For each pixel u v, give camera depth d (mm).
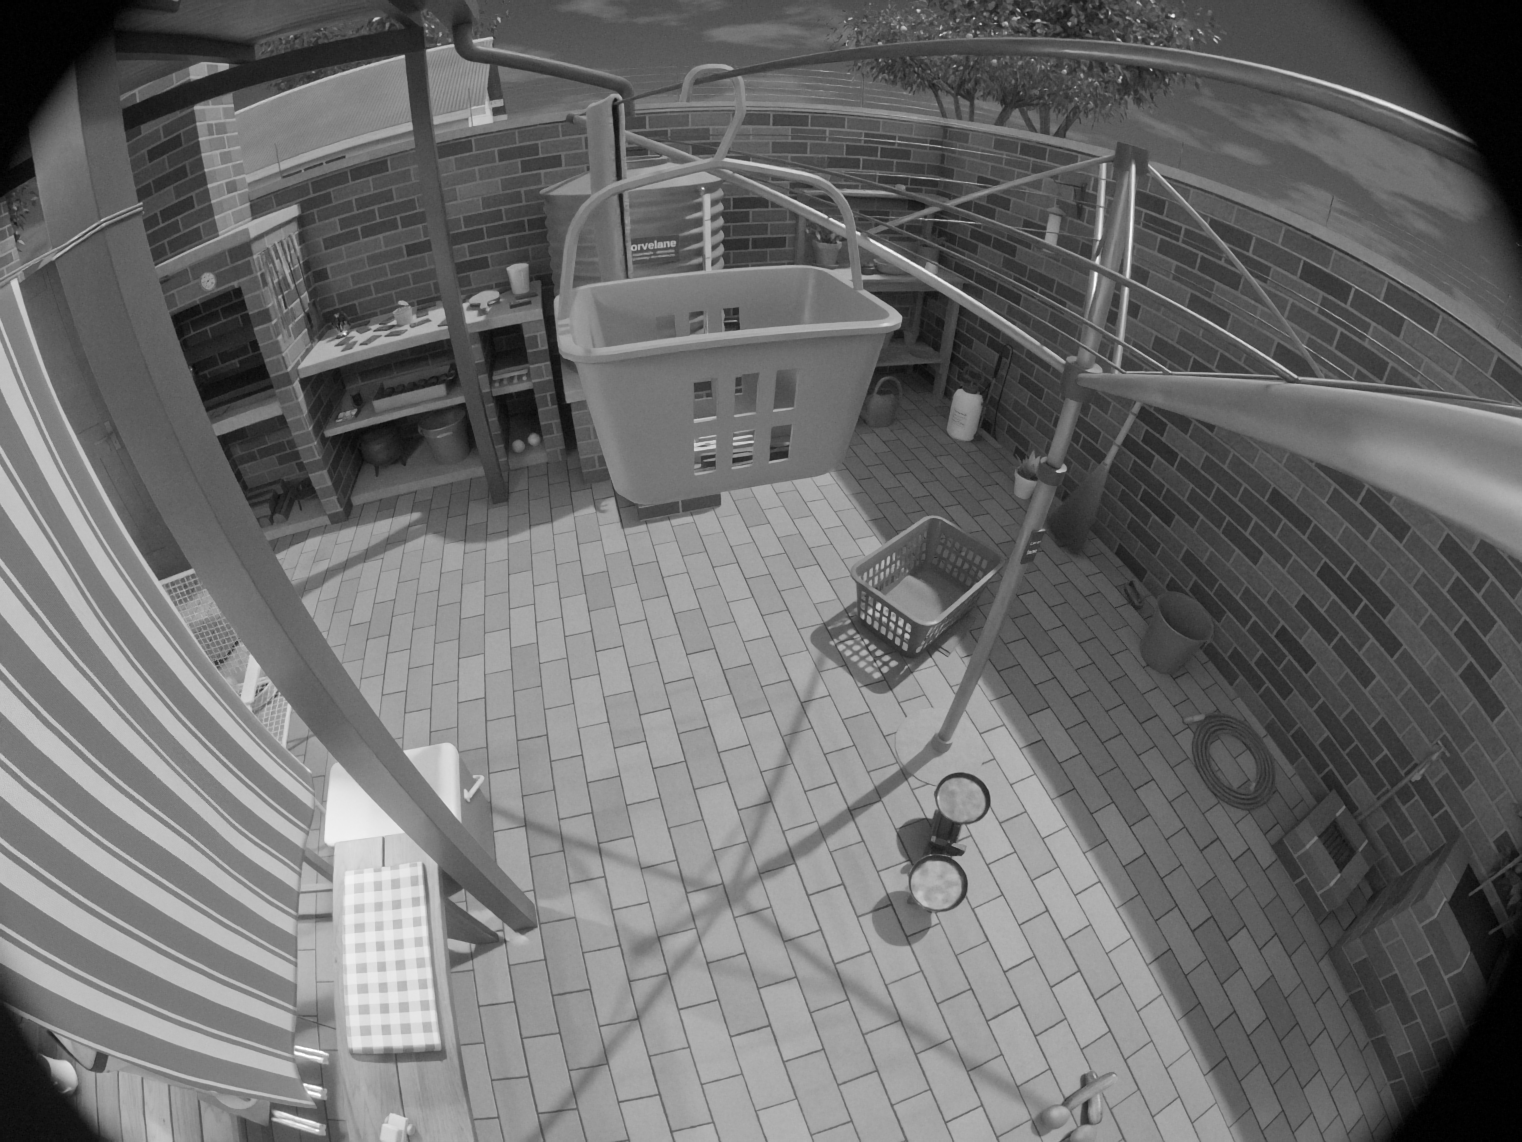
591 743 1996
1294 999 1133
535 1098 1155
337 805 1389
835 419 371
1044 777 1879
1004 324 1074
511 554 2704
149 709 382
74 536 301
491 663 2237
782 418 359
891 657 2281
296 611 679
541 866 1665
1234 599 2048
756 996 1405
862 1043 1298
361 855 1209
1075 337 2634
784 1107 1174
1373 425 89
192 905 351
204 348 2244
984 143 2732
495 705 2095
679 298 400
